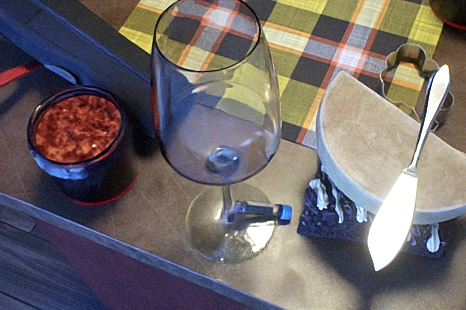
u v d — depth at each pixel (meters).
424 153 0.394
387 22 0.586
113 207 0.492
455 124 0.521
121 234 0.479
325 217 0.453
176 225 0.481
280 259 0.462
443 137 0.515
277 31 0.586
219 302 0.678
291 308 0.441
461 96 0.537
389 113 0.408
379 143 0.399
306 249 0.465
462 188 0.383
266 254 0.465
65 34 0.509
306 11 0.599
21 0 0.526
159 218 0.485
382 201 0.382
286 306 0.442
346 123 0.407
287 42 0.578
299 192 0.492
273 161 0.509
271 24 0.591
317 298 0.444
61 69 0.513
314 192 0.443
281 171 0.504
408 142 0.398
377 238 0.368
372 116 0.408
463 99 0.535
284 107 0.537
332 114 0.411
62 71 0.514
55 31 0.511
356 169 0.392
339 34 0.581
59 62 0.513
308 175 0.500
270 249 0.467
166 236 0.476
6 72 0.534
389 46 0.570
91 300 1.332
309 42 0.577
